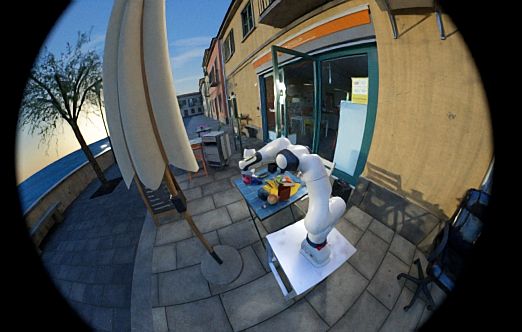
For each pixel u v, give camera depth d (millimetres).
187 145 448
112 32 151
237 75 5456
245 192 1108
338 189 1659
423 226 527
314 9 1301
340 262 479
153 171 368
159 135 379
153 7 186
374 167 1192
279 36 2368
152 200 1368
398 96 727
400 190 876
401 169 858
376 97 1204
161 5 197
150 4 174
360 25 804
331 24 1132
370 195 1257
